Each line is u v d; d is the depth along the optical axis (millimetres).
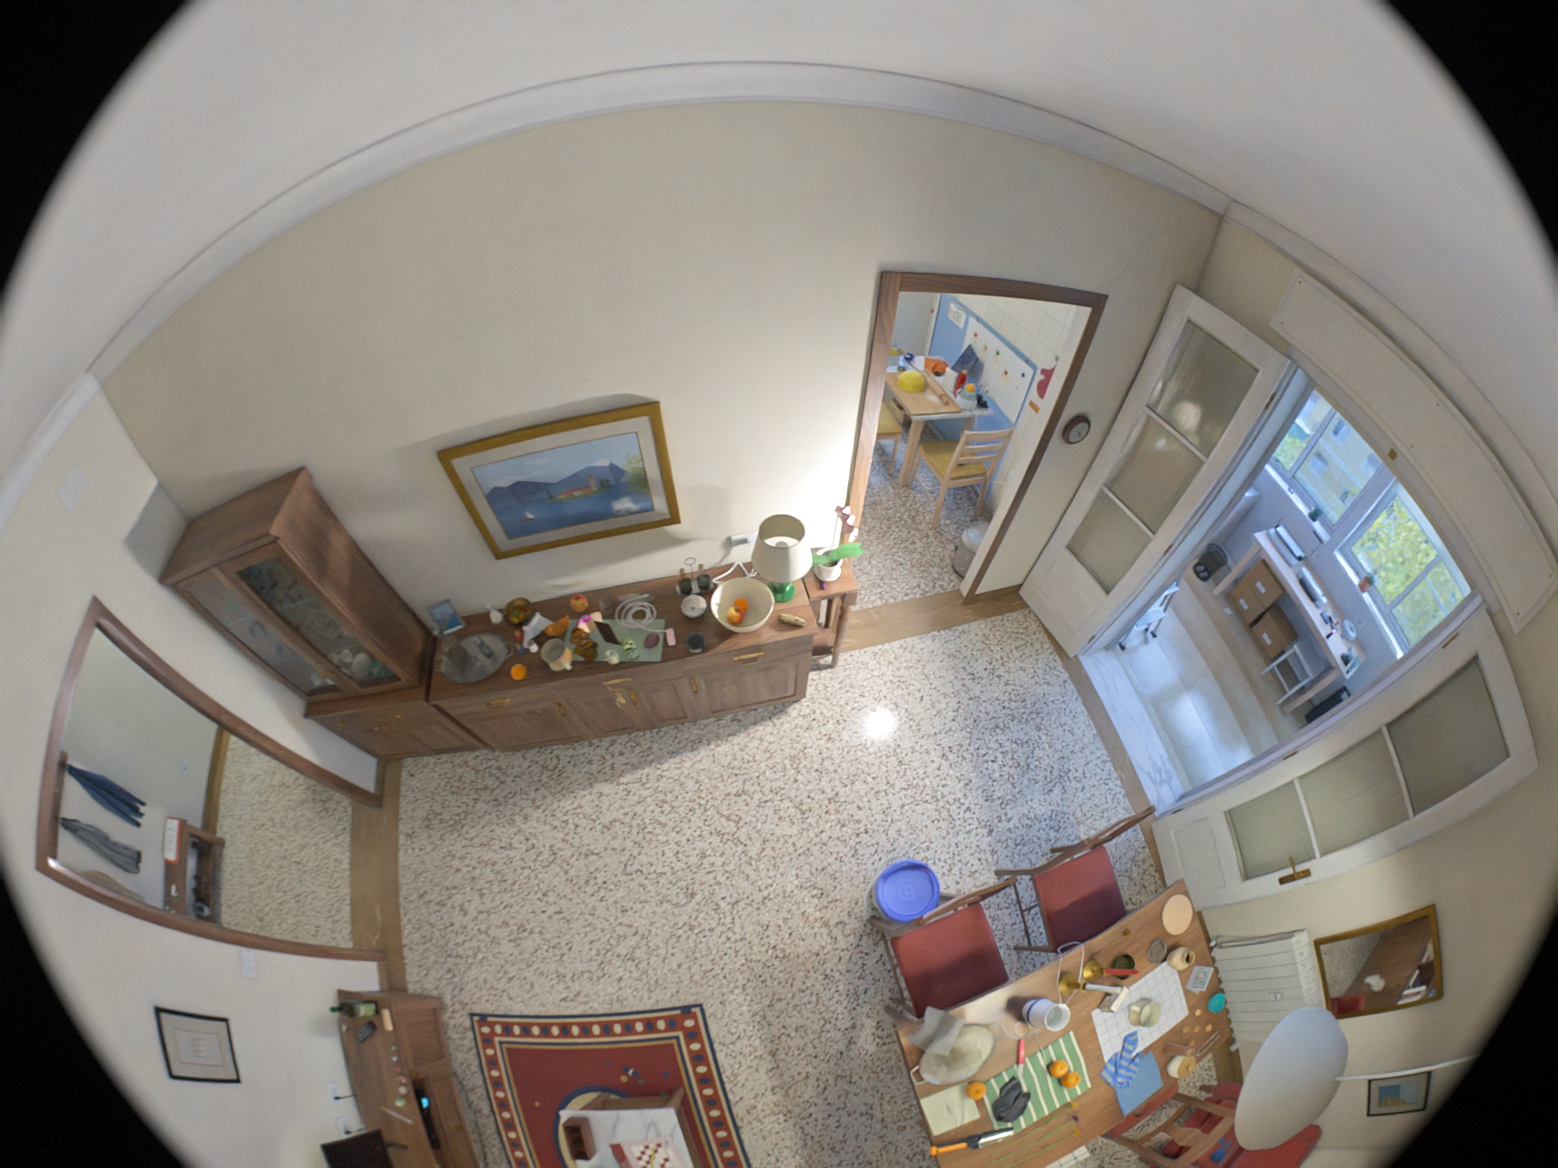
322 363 1009
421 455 1412
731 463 1856
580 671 1958
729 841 2324
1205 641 3071
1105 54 233
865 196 1147
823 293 1386
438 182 790
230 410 921
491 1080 1375
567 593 2194
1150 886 2055
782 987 1878
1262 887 1351
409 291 987
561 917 2012
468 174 809
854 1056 1652
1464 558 546
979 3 207
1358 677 2188
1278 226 925
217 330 711
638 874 2191
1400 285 331
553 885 2109
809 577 2321
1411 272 214
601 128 839
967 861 2254
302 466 1225
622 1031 1679
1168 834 2110
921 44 427
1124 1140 874
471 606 2077
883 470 4058
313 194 616
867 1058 1643
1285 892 1291
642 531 2016
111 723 1021
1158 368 1758
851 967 1940
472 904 1977
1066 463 2330
